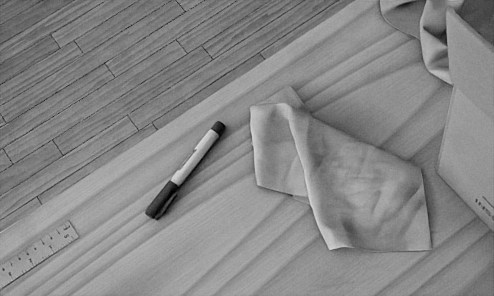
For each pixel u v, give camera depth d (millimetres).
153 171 949
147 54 2124
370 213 887
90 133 2035
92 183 952
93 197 943
